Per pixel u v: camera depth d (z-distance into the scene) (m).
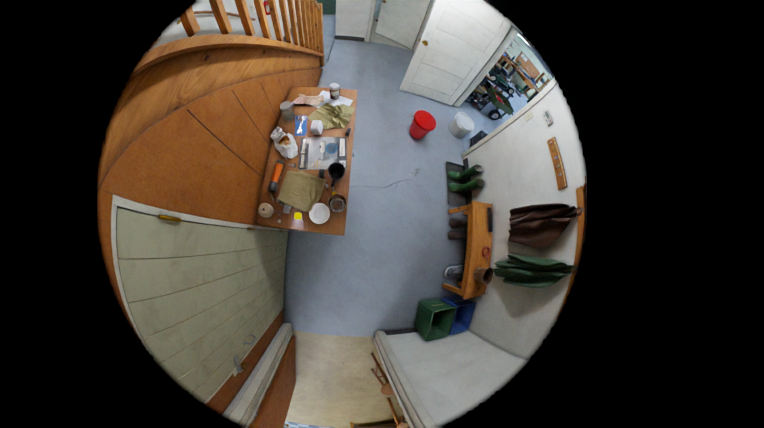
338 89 0.971
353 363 1.406
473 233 1.276
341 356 1.427
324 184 0.953
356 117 1.951
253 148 0.797
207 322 0.409
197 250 0.436
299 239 1.672
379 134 1.917
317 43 1.590
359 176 1.811
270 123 0.939
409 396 0.481
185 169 0.364
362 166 1.833
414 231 1.725
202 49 0.263
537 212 0.667
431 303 1.460
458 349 0.897
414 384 0.606
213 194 0.528
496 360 0.469
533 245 0.684
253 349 0.740
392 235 1.711
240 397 0.327
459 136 1.939
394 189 1.800
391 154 1.874
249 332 0.744
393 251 1.681
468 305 1.330
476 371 0.485
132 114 0.121
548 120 0.458
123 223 0.133
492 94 1.790
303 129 1.014
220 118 0.483
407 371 0.779
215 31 0.753
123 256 0.115
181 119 0.297
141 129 0.177
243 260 0.782
